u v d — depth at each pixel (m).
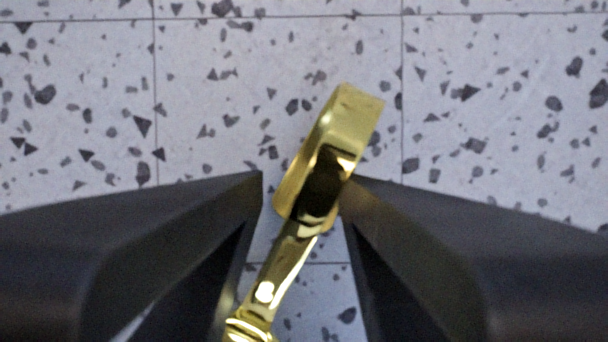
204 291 0.083
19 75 0.121
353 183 0.096
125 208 0.060
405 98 0.119
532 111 0.118
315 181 0.080
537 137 0.119
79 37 0.120
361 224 0.089
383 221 0.072
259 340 0.115
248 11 0.119
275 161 0.121
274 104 0.120
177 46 0.120
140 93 0.121
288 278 0.090
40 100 0.122
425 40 0.118
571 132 0.118
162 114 0.121
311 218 0.082
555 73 0.118
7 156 0.123
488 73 0.118
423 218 0.059
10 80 0.121
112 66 0.121
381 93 0.119
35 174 0.123
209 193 0.075
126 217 0.055
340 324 0.123
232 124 0.121
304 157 0.119
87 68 0.121
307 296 0.123
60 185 0.123
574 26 0.117
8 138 0.122
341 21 0.118
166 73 0.120
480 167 0.120
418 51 0.118
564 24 0.117
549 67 0.118
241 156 0.121
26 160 0.123
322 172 0.080
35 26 0.120
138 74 0.120
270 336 0.109
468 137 0.119
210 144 0.121
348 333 0.123
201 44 0.120
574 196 0.119
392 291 0.084
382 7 0.118
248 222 0.101
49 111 0.122
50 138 0.122
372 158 0.120
